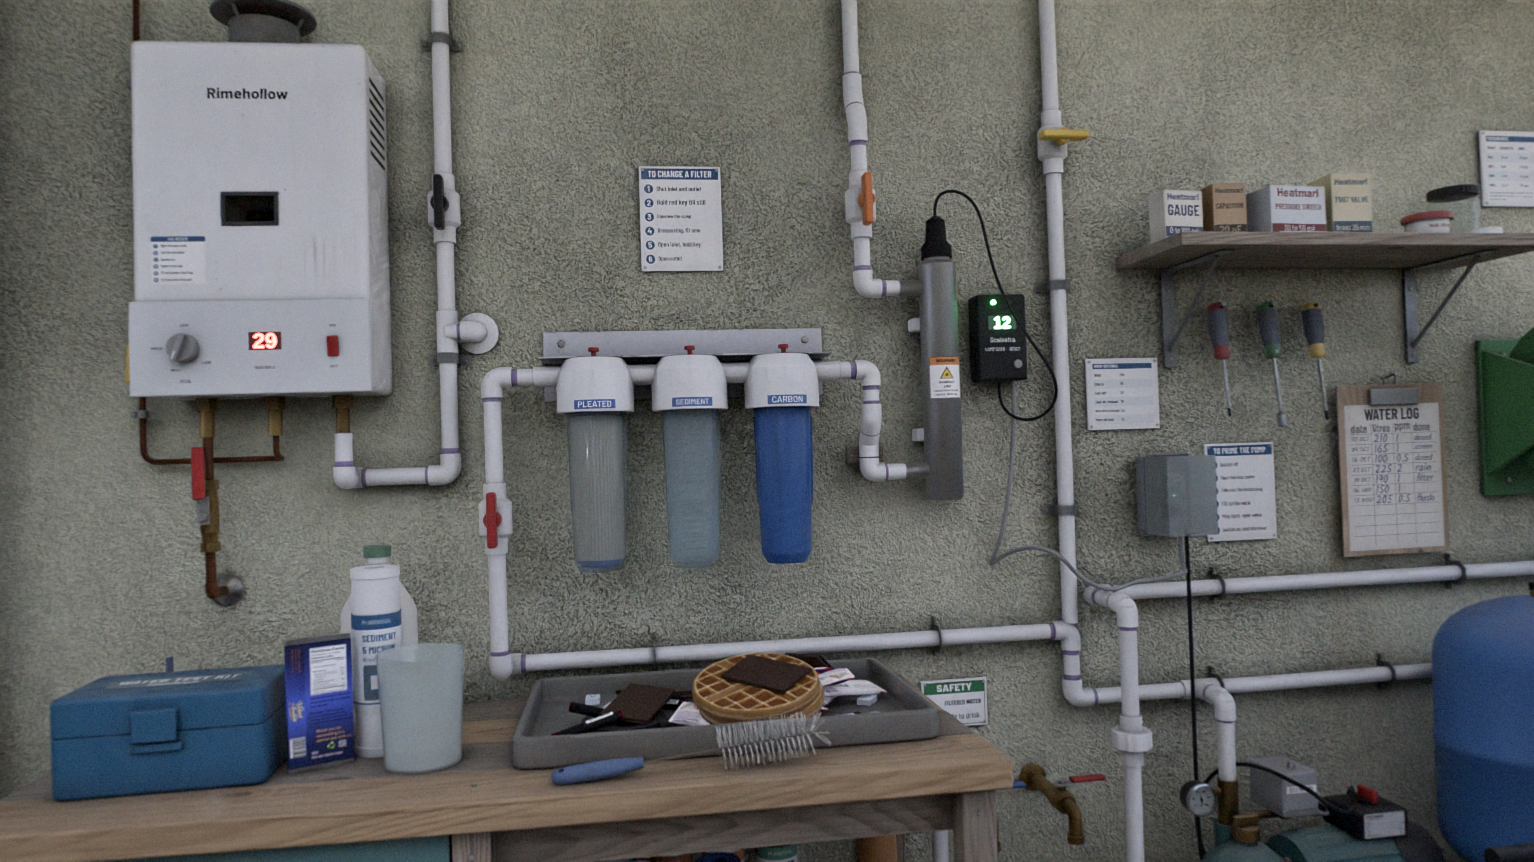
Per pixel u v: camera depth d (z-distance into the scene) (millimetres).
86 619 1536
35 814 1126
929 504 1736
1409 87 1886
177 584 1557
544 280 1649
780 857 1523
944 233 1679
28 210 1539
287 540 1583
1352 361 1858
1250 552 1817
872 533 1719
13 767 1518
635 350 1660
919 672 1727
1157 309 1803
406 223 1618
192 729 1197
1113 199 1792
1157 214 1700
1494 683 1594
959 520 1742
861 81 1730
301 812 1112
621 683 1589
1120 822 1774
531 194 1649
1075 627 1769
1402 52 1886
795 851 1541
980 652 1743
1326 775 1832
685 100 1686
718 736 1227
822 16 1723
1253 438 1825
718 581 1678
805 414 1590
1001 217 1763
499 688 1625
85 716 1170
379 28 1619
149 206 1420
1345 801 1679
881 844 1498
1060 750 1760
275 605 1579
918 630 1728
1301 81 1853
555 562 1643
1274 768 1686
